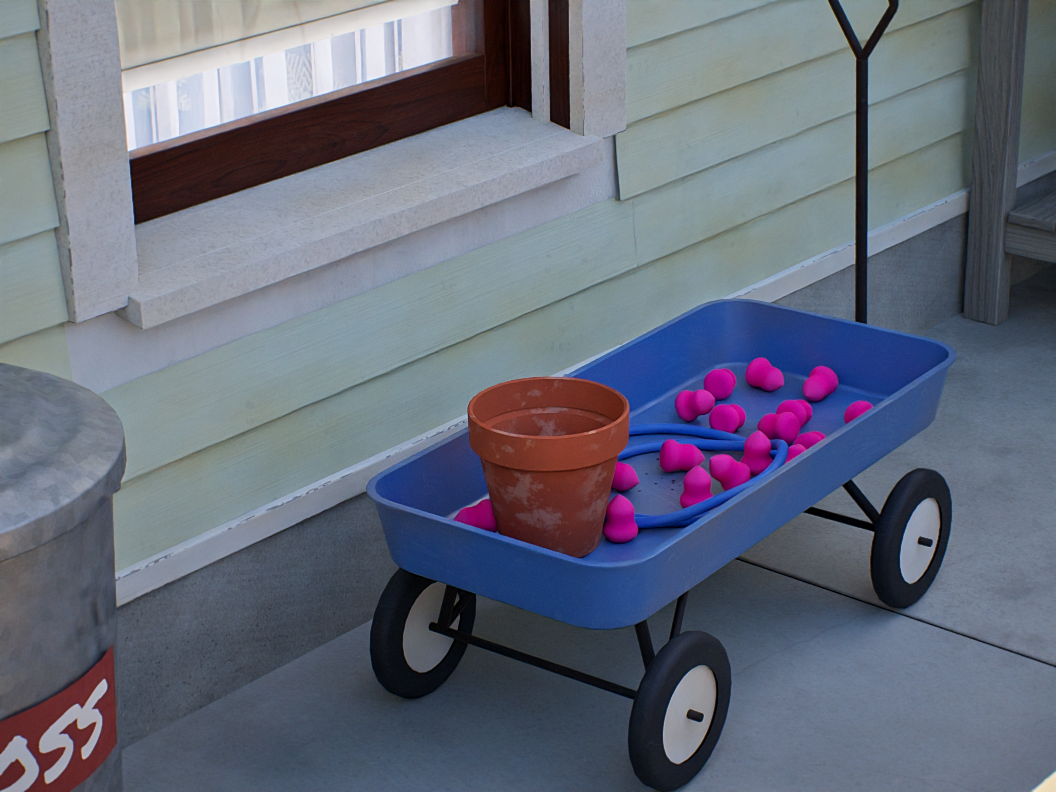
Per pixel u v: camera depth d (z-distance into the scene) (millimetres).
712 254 3828
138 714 3056
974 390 4121
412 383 3336
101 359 2894
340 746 3047
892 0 3286
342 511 3265
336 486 3231
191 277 2926
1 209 2710
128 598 2982
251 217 3093
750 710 3116
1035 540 3571
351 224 3114
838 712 3108
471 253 3373
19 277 2756
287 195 3165
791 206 3976
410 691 3119
